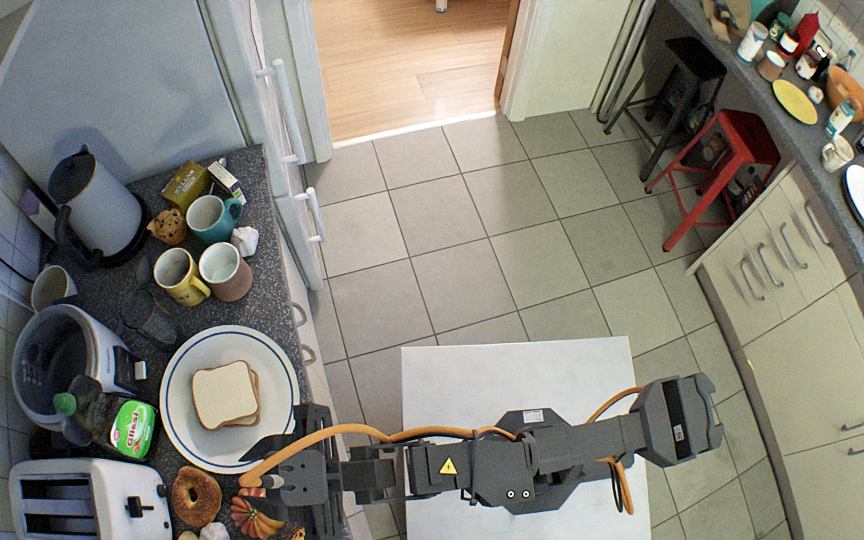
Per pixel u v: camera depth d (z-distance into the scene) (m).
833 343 1.157
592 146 2.245
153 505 0.619
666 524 1.476
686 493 1.528
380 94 2.332
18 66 0.599
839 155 1.028
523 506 0.810
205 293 0.800
